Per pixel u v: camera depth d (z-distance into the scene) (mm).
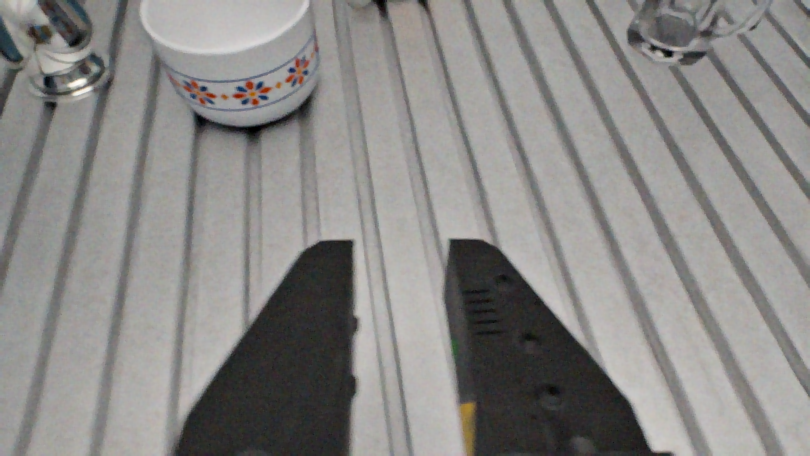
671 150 368
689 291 309
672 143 366
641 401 264
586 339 291
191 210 332
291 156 349
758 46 416
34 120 364
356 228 318
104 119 382
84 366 270
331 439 105
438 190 335
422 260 307
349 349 123
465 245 155
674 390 274
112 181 336
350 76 410
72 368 270
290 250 309
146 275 299
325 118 368
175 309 288
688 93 396
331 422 108
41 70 347
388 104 377
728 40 420
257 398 112
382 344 291
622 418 112
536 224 322
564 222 322
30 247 309
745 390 273
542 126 366
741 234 319
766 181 342
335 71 395
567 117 371
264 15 384
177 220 320
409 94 382
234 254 308
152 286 296
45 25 331
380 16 451
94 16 428
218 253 308
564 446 102
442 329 285
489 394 115
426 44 413
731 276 303
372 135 360
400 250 310
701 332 284
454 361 147
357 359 274
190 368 272
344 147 354
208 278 299
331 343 124
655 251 312
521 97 382
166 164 344
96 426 257
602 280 301
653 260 308
